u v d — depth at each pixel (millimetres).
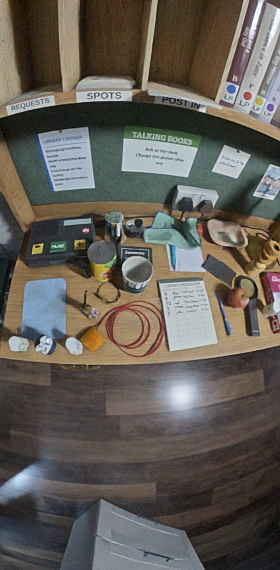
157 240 622
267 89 151
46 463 840
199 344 496
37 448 879
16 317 494
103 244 492
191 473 872
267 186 515
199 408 1075
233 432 999
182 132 384
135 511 725
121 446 949
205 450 947
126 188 569
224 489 795
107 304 533
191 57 195
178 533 582
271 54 85
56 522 611
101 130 379
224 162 458
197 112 326
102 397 1075
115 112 334
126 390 1105
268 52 84
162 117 348
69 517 653
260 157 416
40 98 173
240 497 743
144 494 796
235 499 739
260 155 410
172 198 611
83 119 344
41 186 524
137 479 849
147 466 895
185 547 428
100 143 414
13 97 186
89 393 1079
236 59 117
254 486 777
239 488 786
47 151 413
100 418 1018
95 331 497
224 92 178
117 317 520
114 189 570
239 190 553
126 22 123
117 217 538
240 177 502
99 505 685
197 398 1103
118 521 588
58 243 536
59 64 201
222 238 660
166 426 1020
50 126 345
